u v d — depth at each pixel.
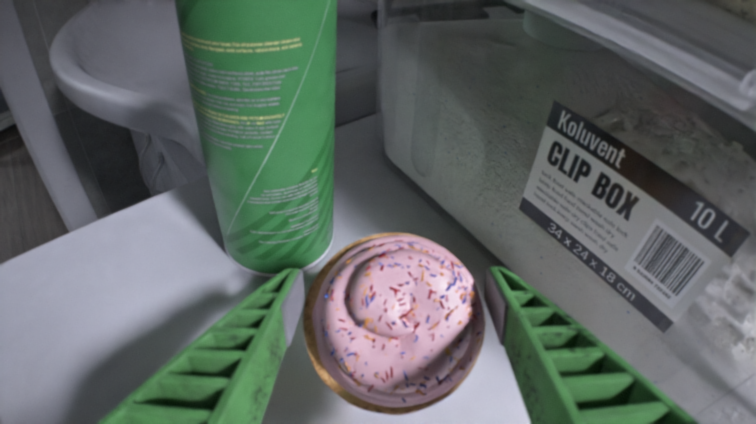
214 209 0.270
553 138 0.175
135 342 0.197
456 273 0.132
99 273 0.225
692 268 0.140
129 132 0.929
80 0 0.695
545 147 0.181
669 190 0.138
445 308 0.121
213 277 0.231
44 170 0.819
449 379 0.127
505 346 0.119
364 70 0.457
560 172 0.179
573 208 0.181
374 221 0.273
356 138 0.341
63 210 0.901
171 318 0.209
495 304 0.127
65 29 0.544
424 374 0.119
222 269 0.235
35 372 0.176
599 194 0.166
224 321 0.109
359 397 0.136
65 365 0.182
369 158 0.322
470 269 0.249
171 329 0.205
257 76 0.153
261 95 0.159
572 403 0.074
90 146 0.881
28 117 0.736
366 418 0.181
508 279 0.134
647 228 0.151
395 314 0.120
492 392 0.194
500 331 0.121
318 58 0.163
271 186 0.190
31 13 0.646
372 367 0.121
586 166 0.166
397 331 0.119
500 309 0.121
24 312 0.199
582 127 0.160
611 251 0.171
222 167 0.186
